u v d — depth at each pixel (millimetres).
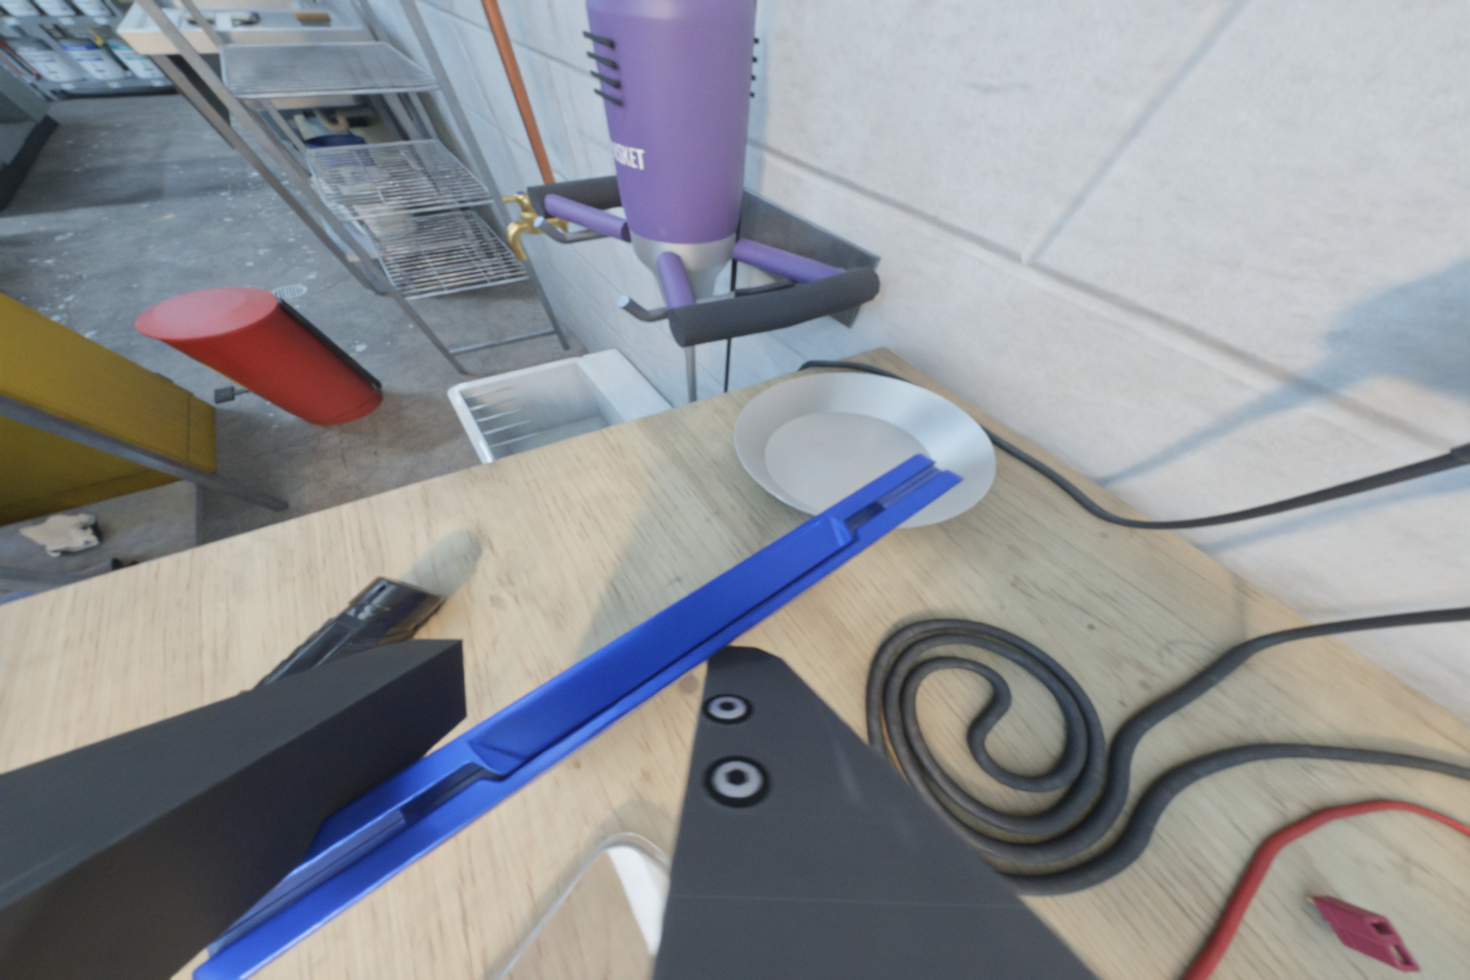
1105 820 159
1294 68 149
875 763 52
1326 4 139
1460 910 152
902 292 333
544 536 232
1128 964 141
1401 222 149
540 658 193
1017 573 228
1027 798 168
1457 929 149
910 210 291
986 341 299
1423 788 175
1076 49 189
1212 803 169
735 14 219
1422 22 129
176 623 197
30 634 192
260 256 2065
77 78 3501
